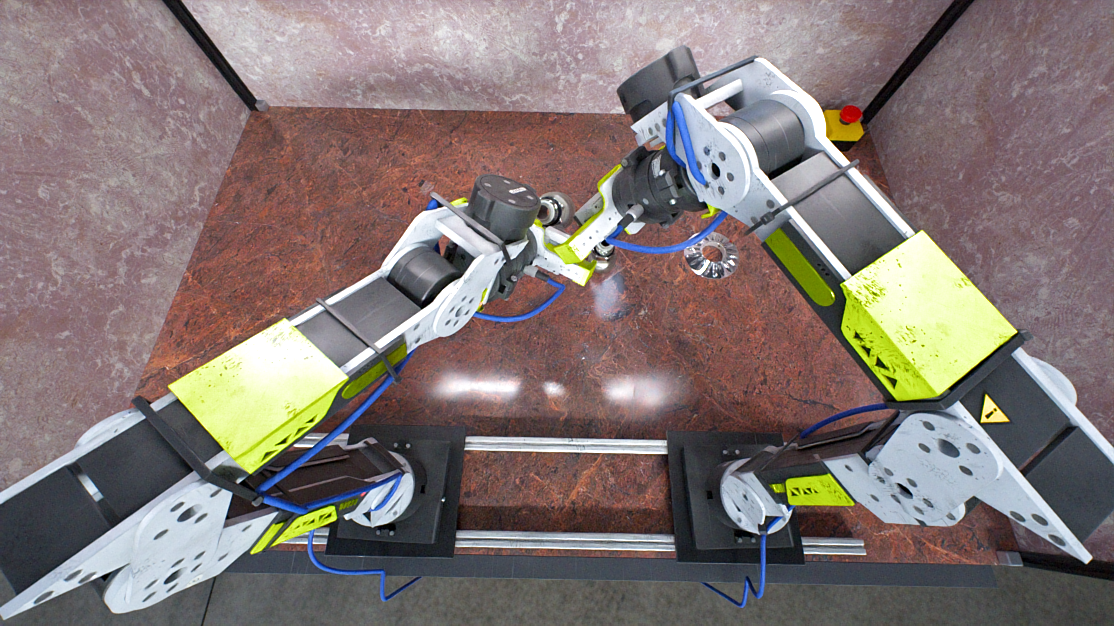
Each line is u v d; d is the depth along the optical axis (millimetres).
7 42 543
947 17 756
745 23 788
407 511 576
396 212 867
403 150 931
